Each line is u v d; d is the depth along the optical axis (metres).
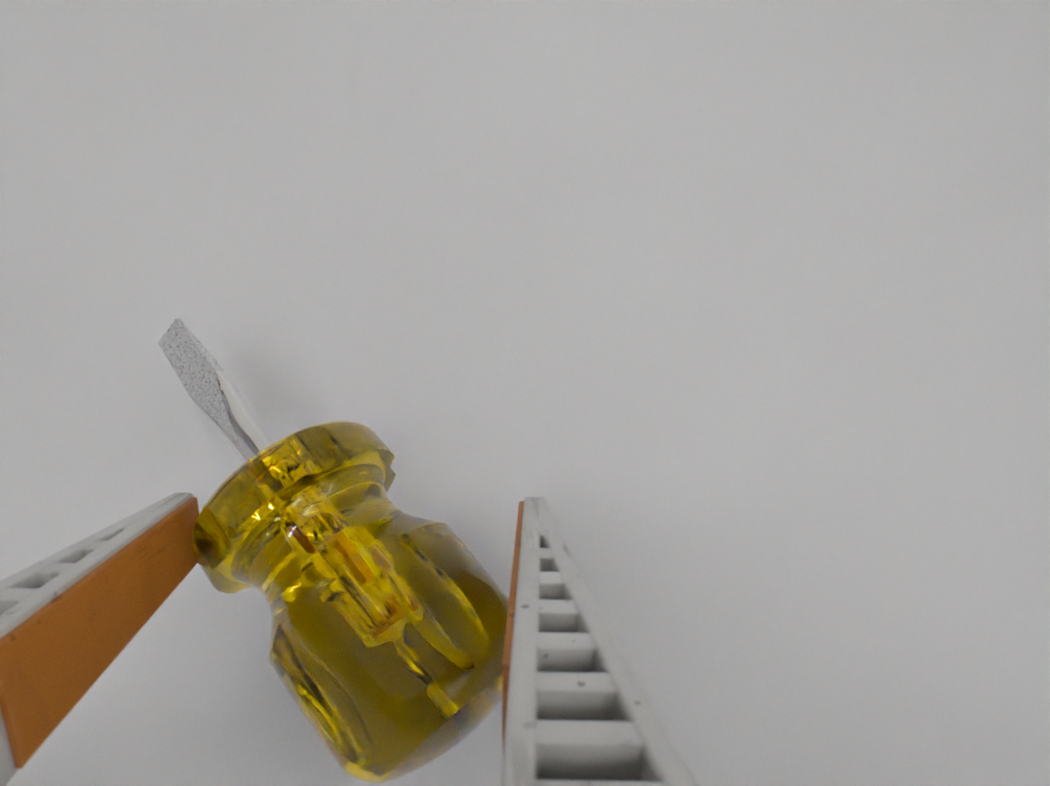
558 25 0.203
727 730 0.144
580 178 0.187
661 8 0.201
